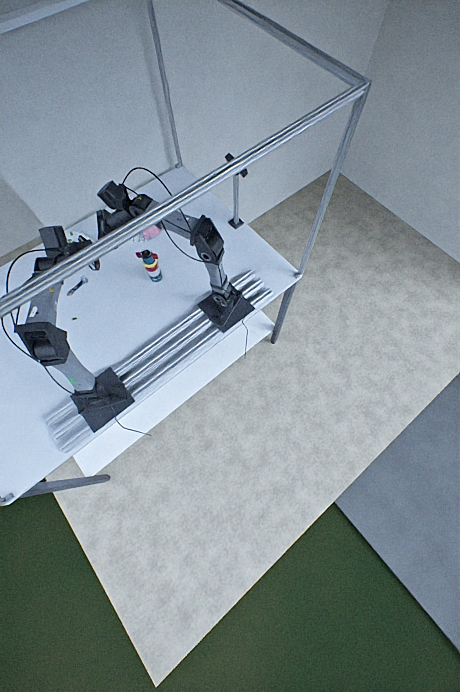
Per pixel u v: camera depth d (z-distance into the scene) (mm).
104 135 1381
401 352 2244
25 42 1015
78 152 1362
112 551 1784
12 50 1009
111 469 1947
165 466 1954
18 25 784
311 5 1579
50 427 1179
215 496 1890
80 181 1462
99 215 1042
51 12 805
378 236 2643
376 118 2367
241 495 1892
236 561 1765
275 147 645
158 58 1253
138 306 1376
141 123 1449
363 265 2531
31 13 784
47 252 922
